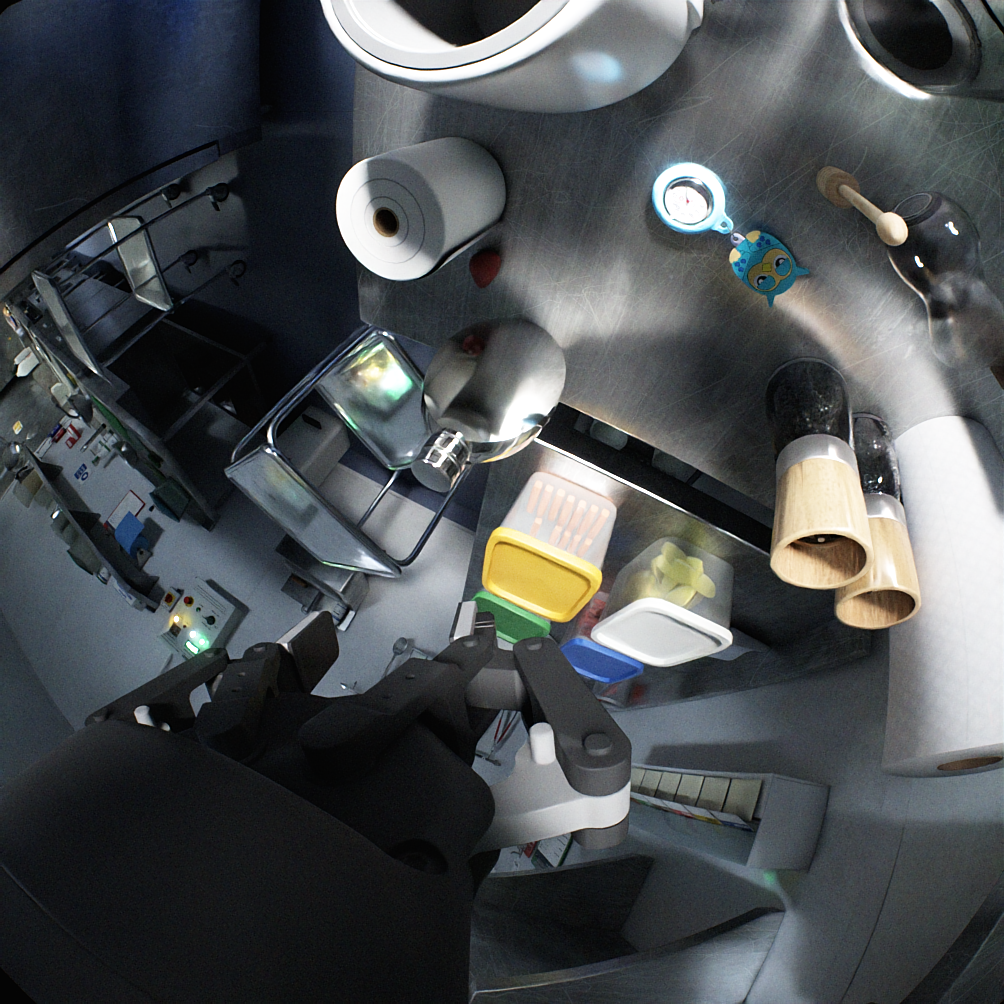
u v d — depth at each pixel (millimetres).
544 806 59
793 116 126
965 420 182
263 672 90
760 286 201
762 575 428
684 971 195
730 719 579
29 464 1871
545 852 872
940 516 170
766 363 250
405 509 2445
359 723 65
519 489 495
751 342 245
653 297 254
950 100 61
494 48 75
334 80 798
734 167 165
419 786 58
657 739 770
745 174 165
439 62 82
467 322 334
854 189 124
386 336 1009
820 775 334
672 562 440
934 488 182
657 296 252
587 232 236
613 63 90
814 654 435
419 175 168
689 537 433
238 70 632
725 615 528
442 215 184
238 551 2078
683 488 422
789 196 162
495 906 435
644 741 818
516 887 461
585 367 324
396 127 211
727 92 132
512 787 64
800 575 193
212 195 1174
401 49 80
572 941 364
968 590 132
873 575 168
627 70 99
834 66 90
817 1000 100
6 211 273
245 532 2147
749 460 321
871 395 222
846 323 199
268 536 2170
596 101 126
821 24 74
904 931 96
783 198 165
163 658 1640
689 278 232
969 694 103
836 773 313
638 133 172
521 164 213
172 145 637
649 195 201
